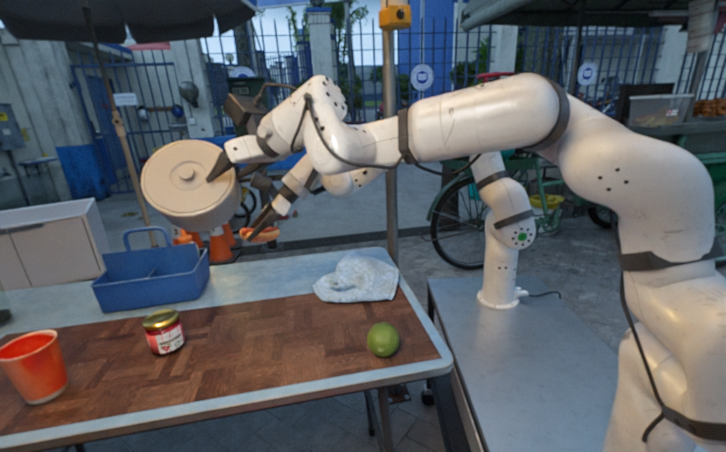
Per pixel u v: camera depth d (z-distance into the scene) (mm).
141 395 598
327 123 485
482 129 399
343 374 622
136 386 619
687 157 326
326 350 686
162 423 554
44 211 2606
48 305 914
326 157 483
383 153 569
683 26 2670
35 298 955
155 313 708
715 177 2291
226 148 553
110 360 689
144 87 7452
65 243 2296
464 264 2534
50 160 4821
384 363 644
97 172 5388
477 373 805
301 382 609
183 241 948
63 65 4863
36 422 555
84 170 5188
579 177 367
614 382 760
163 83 7494
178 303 891
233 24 2366
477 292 1148
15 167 4496
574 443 631
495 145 411
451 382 1234
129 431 547
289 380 614
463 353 871
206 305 874
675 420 388
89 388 620
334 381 608
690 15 1856
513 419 684
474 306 1070
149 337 675
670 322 362
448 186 2300
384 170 902
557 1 2737
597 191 361
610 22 3001
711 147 2202
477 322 991
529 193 4410
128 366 670
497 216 892
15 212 2519
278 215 828
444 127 416
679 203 338
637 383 469
